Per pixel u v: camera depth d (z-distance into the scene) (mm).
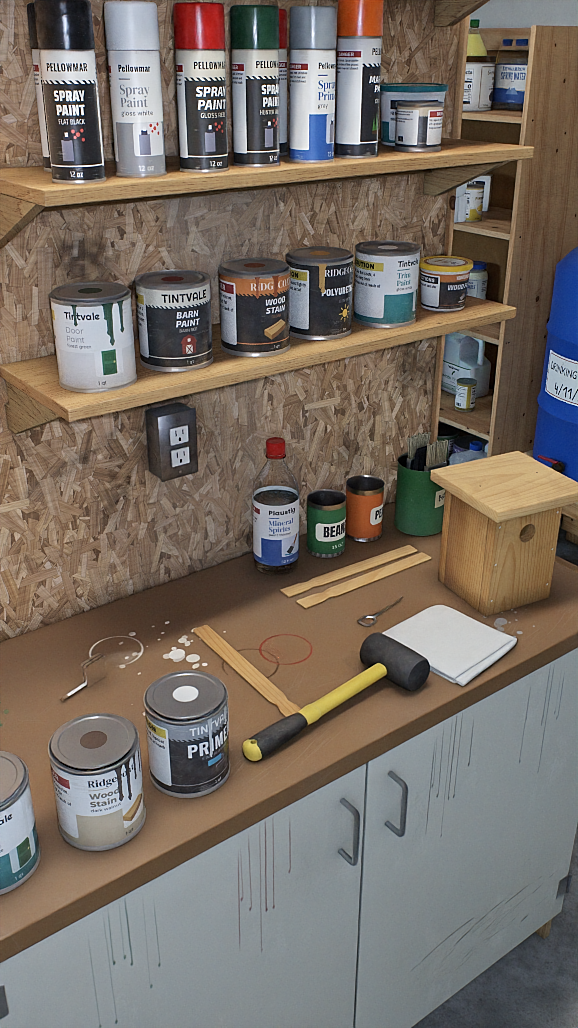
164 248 1486
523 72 3074
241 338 1413
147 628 1572
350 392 1844
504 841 1733
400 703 1395
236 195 1530
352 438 1893
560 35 2842
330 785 1339
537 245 3122
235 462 1731
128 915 1178
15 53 1249
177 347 1342
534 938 2065
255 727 1346
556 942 2056
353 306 1695
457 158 1474
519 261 3096
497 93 3175
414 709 1383
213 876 1253
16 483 1476
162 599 1654
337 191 1650
